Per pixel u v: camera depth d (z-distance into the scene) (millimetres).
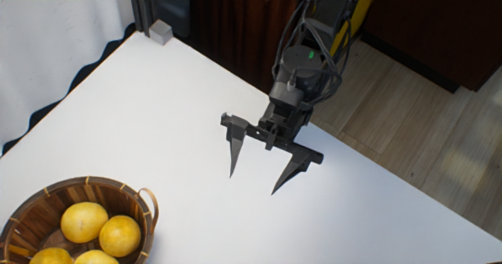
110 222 899
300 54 769
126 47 1151
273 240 972
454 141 2186
